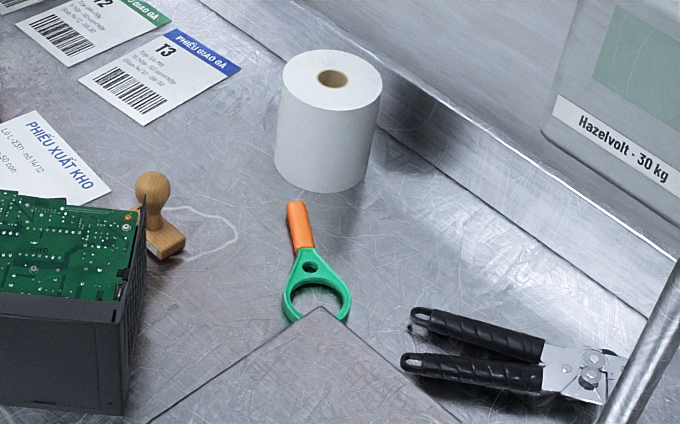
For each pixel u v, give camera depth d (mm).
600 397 871
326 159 1011
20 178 1001
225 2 1222
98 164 1031
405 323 932
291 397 767
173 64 1160
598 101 545
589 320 962
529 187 1007
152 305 910
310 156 1011
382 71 1083
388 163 1086
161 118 1093
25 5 1209
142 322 895
